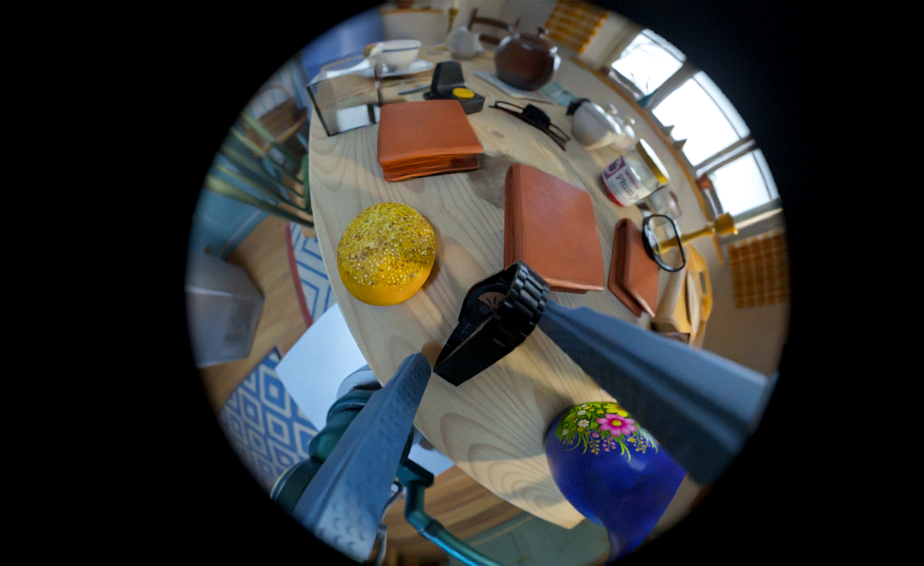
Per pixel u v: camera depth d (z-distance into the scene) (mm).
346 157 111
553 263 116
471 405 114
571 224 129
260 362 422
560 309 66
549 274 113
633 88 349
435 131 108
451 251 129
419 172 124
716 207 360
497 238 141
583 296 159
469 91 141
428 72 166
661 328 179
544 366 135
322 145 102
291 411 447
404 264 89
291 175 258
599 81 385
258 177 339
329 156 105
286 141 432
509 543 398
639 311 178
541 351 137
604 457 58
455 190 138
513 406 122
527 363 131
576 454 73
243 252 441
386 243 82
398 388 59
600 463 56
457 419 108
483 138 160
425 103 113
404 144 98
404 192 125
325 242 99
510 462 111
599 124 168
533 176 126
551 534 392
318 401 171
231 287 269
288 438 371
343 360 204
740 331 293
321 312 643
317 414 164
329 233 101
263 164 358
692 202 410
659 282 229
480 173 147
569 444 84
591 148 230
